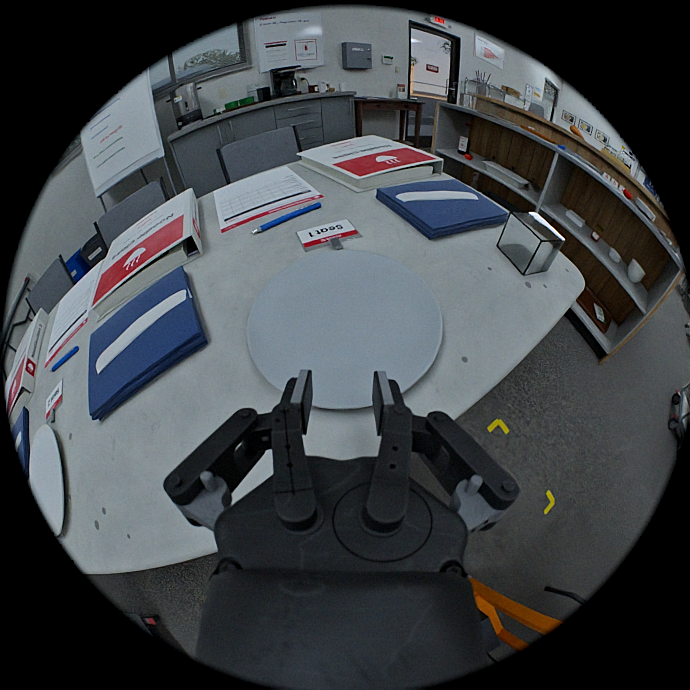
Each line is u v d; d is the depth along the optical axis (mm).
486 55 1317
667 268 460
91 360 258
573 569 497
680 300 1514
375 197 458
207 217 463
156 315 284
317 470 87
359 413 246
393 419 114
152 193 650
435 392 253
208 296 333
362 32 1000
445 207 397
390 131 2337
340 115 1514
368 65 1395
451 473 97
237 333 298
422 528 65
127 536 160
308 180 518
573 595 307
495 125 1100
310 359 268
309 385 149
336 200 454
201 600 552
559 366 1053
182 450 225
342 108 1460
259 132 1356
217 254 384
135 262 339
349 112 1490
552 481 774
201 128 1081
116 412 243
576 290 332
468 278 335
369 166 474
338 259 336
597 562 454
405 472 80
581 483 733
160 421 240
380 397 131
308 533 63
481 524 70
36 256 896
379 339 278
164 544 166
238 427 104
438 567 51
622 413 861
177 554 163
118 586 447
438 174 536
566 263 370
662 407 788
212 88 1085
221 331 300
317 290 317
